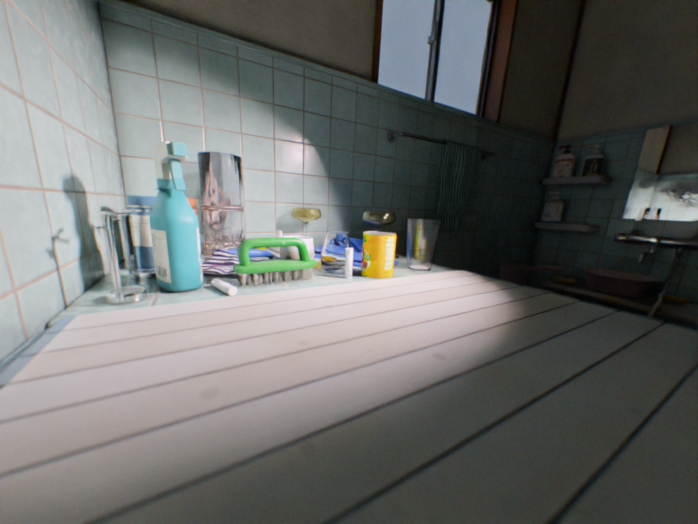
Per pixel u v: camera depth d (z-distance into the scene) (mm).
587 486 145
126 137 725
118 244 653
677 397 220
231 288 445
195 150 807
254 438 164
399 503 131
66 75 443
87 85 533
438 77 1327
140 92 719
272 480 140
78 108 480
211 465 146
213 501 129
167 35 720
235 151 859
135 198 536
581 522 127
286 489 136
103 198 573
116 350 253
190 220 439
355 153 1067
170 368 229
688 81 1286
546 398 212
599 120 1575
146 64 712
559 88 1682
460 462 154
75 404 186
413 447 163
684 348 306
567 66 1671
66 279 389
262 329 308
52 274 353
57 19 427
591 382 235
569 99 1691
